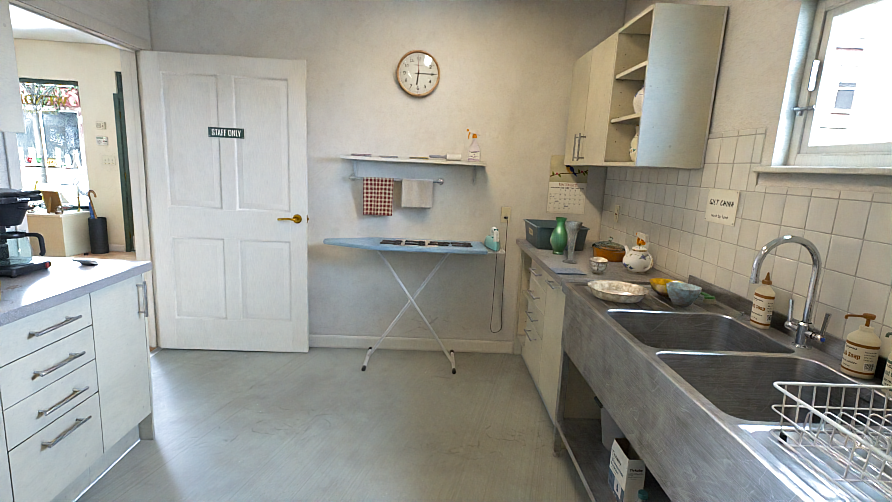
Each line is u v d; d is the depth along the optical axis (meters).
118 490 2.045
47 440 1.733
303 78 3.171
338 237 3.527
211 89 3.174
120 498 1.999
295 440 2.451
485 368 3.427
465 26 3.278
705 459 1.102
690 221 2.341
